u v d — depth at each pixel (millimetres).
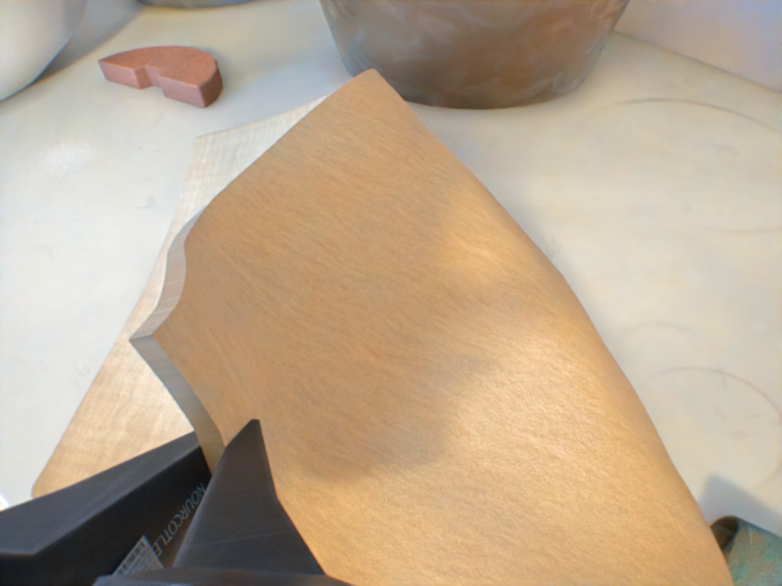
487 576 132
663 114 398
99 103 416
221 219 153
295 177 166
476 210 177
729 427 252
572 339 165
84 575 75
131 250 322
